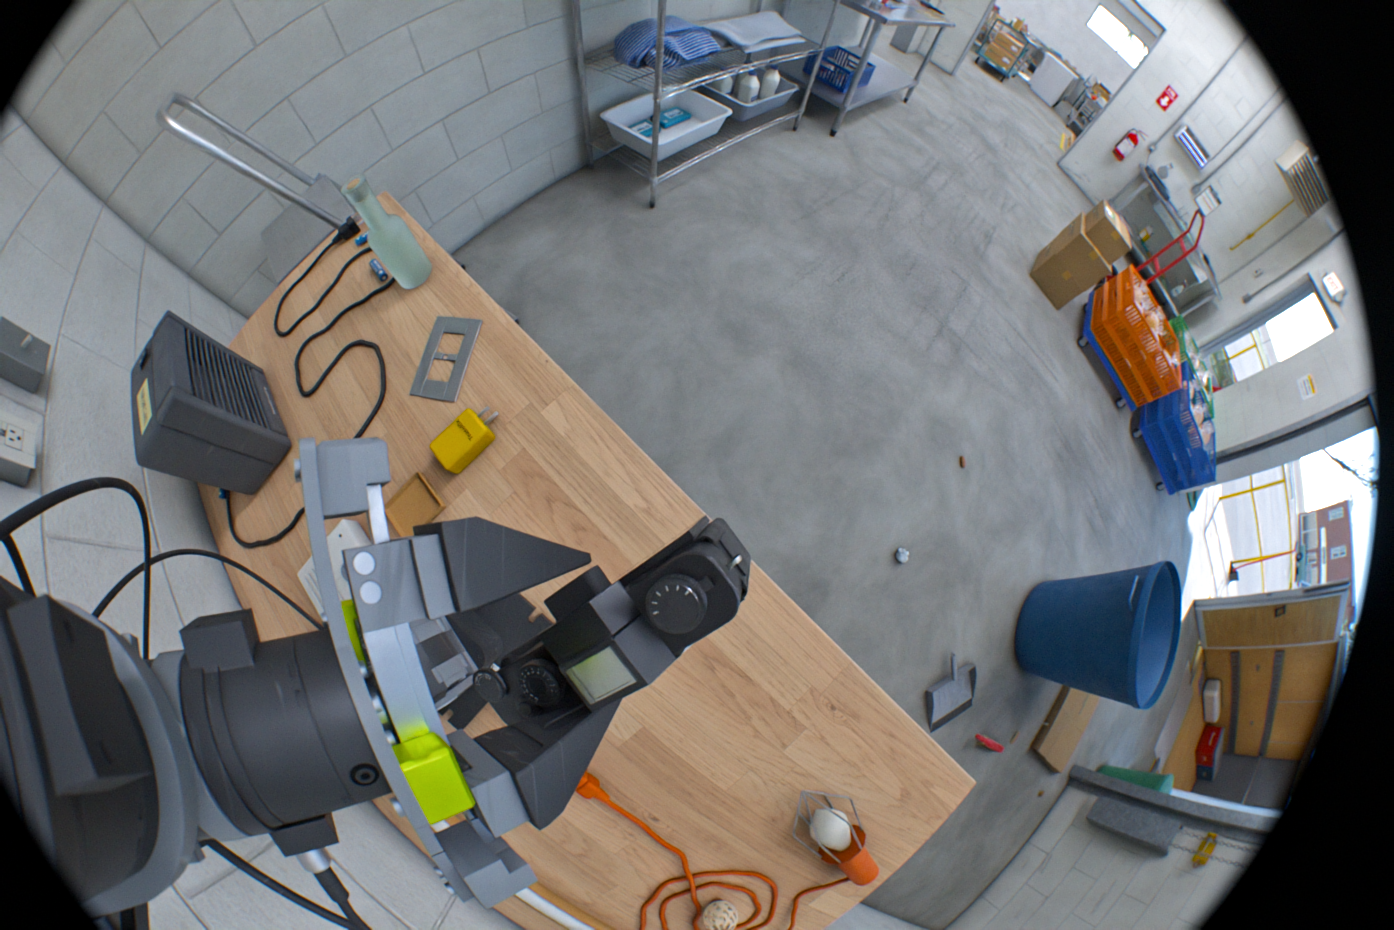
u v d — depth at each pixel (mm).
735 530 1325
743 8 1285
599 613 125
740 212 1657
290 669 68
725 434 1401
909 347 1521
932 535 1331
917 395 1467
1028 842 881
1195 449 1052
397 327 486
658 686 394
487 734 120
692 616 120
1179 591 601
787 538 1322
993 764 1071
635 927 298
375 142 897
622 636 123
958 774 354
